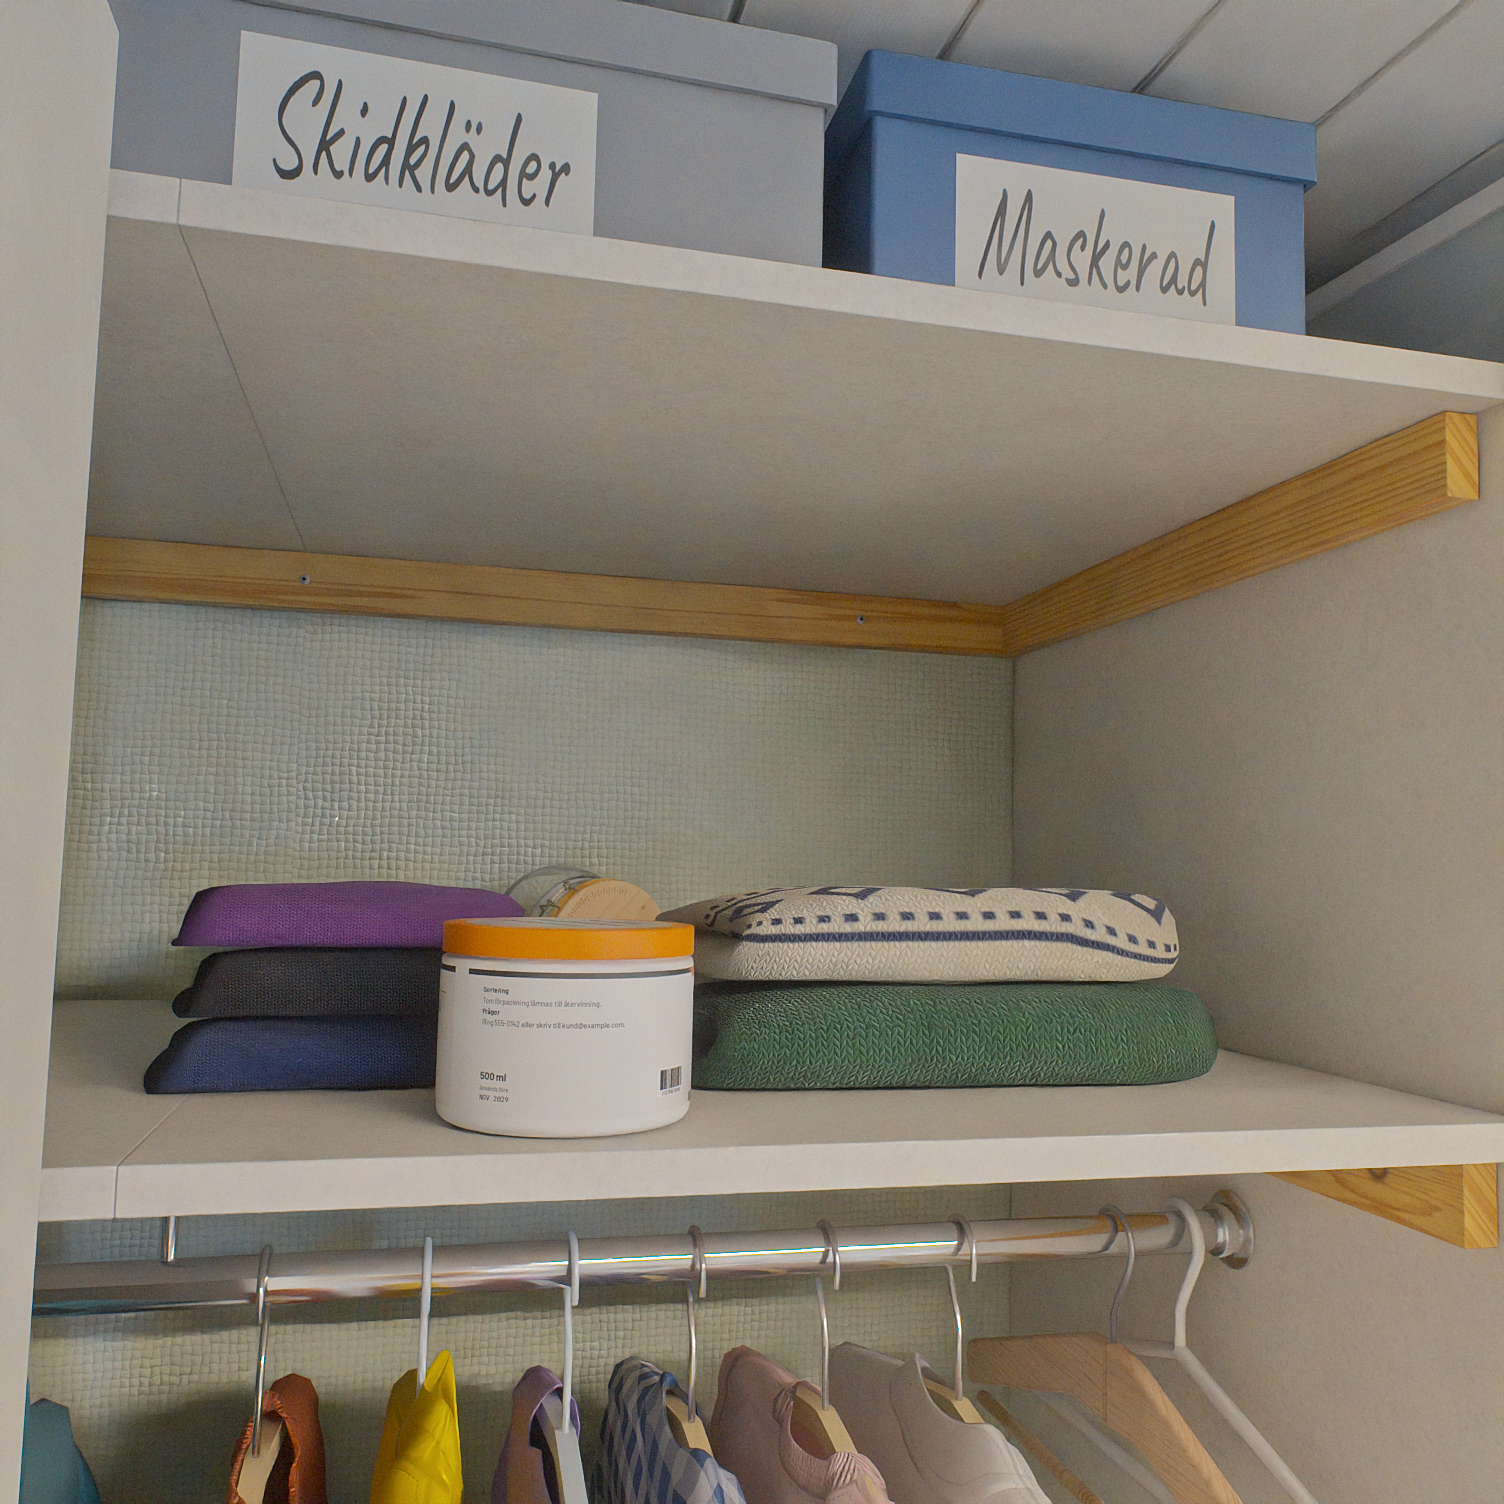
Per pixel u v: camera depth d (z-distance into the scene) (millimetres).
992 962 662
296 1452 715
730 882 1077
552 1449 708
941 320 553
